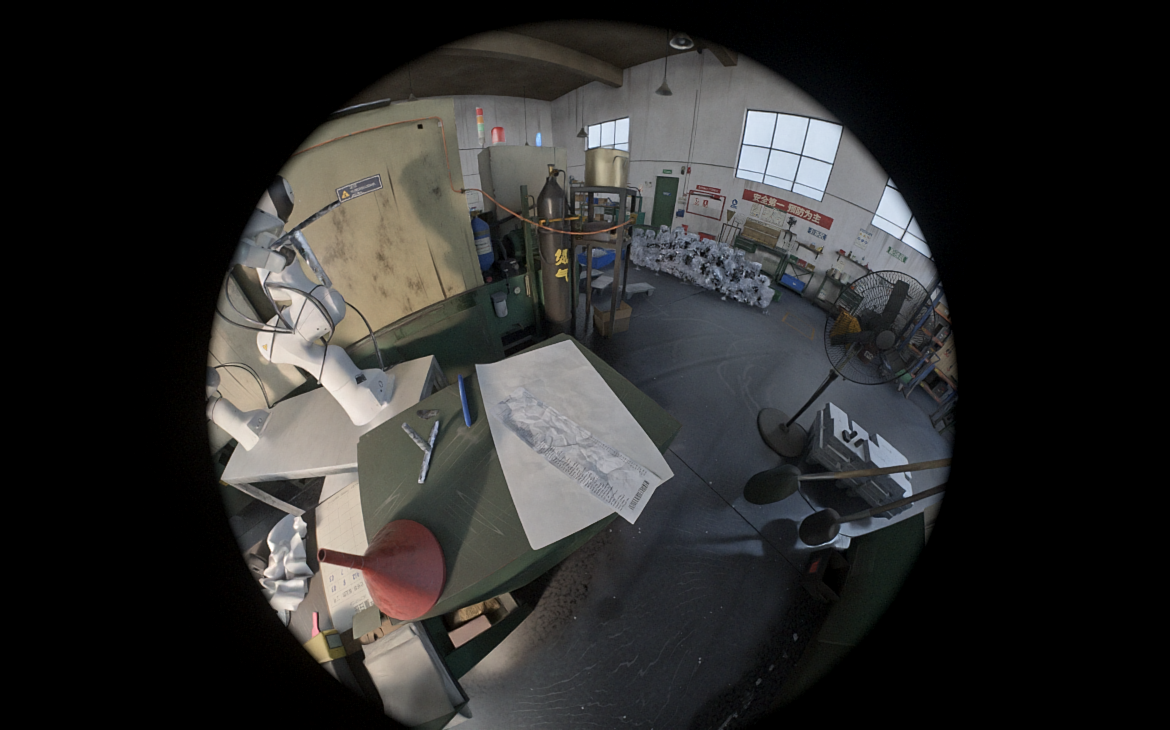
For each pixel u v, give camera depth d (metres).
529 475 0.307
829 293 3.356
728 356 1.959
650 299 2.710
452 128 0.555
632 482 0.302
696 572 0.836
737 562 0.837
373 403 0.514
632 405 0.396
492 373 0.445
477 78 2.944
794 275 3.910
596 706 0.433
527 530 0.255
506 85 3.709
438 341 1.232
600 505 0.281
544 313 2.013
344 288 0.714
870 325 0.598
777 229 3.634
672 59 2.112
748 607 0.669
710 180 4.164
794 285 3.781
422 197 0.716
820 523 0.742
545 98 5.072
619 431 0.358
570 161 7.115
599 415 0.379
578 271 1.935
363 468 0.288
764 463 1.208
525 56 2.012
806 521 0.858
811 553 0.766
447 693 0.134
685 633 0.642
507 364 0.466
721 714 0.323
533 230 1.633
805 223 3.018
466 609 0.602
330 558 0.103
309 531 0.252
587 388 0.421
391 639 0.170
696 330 2.245
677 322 2.336
